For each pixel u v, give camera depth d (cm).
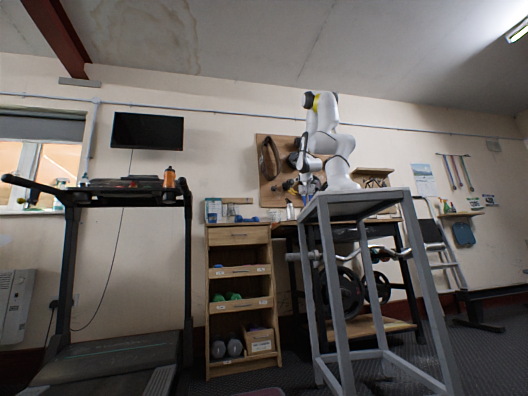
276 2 174.8
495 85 281.1
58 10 168.5
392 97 288.9
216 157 214.2
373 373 120.5
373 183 226.5
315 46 213.0
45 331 149.9
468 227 257.8
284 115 246.8
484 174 295.6
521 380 101.8
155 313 167.1
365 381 113.2
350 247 219.8
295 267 201.6
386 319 175.5
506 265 259.5
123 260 172.2
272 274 151.7
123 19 178.5
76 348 124.6
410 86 272.2
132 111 208.0
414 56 231.4
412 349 147.3
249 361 136.5
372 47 218.1
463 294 182.3
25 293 146.3
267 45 208.6
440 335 77.9
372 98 287.2
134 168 193.7
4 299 142.1
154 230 183.4
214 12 178.4
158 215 187.4
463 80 269.0
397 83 266.0
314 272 150.0
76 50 197.0
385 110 286.5
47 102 192.6
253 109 239.7
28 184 104.1
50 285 157.5
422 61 238.1
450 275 237.6
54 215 170.0
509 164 313.6
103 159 189.9
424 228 238.6
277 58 222.7
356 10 184.6
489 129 325.9
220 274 144.2
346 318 159.3
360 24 195.9
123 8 171.2
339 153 117.7
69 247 136.5
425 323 200.5
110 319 159.8
